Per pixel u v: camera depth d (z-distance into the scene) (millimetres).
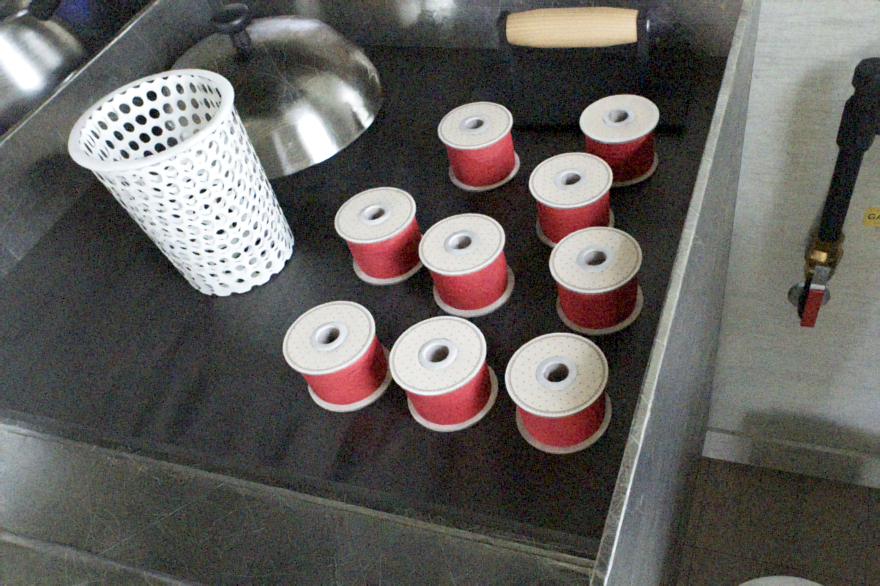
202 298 583
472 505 440
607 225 560
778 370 1190
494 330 521
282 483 491
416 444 472
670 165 601
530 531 436
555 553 438
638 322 507
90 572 449
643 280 530
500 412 478
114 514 510
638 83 642
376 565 461
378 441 477
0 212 621
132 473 529
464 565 453
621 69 679
